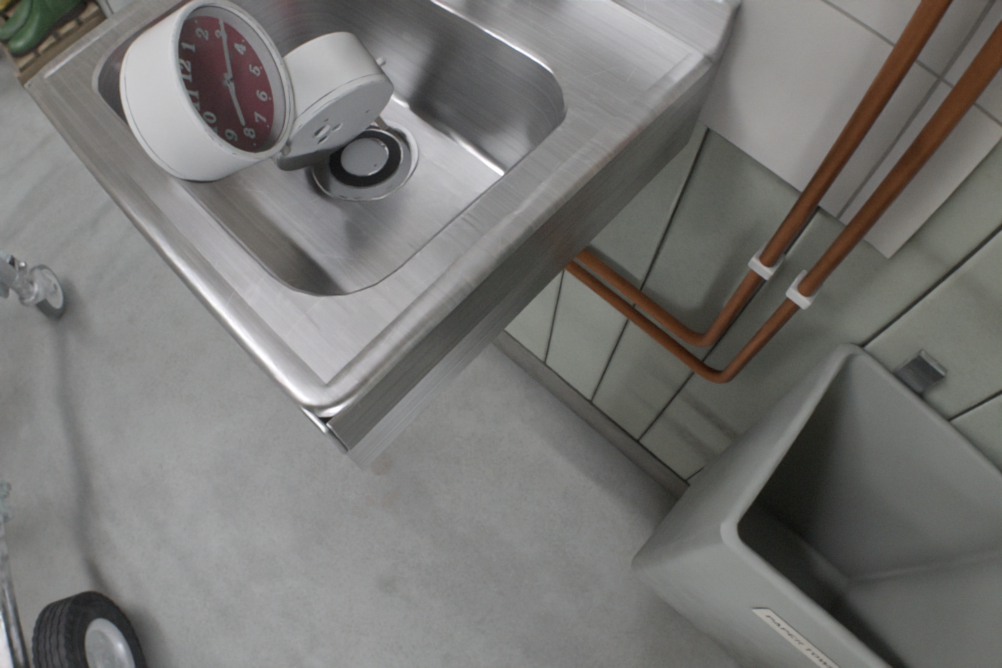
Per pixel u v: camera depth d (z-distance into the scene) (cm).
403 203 49.8
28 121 154.6
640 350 84.1
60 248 136.3
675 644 103.5
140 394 121.6
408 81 52.0
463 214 34.7
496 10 41.9
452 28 43.6
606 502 114.0
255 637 103.3
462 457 117.4
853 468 61.3
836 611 74.8
